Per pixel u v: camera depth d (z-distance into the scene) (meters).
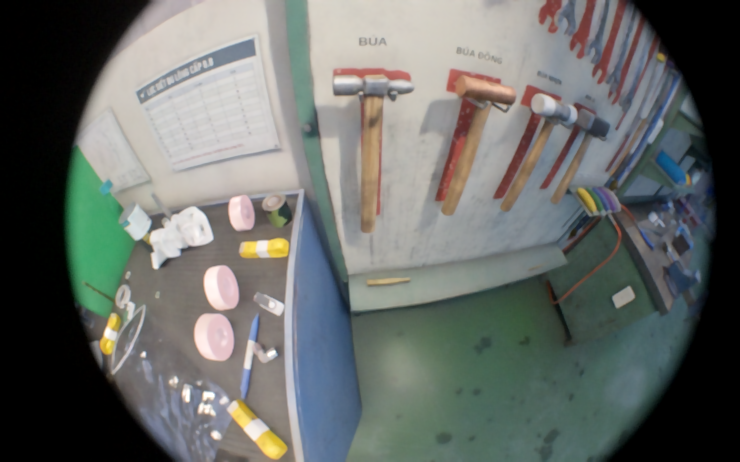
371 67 0.256
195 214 0.351
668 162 0.370
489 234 0.683
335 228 0.524
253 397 0.185
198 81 0.208
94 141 0.145
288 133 0.347
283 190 0.448
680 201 1.118
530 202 0.578
